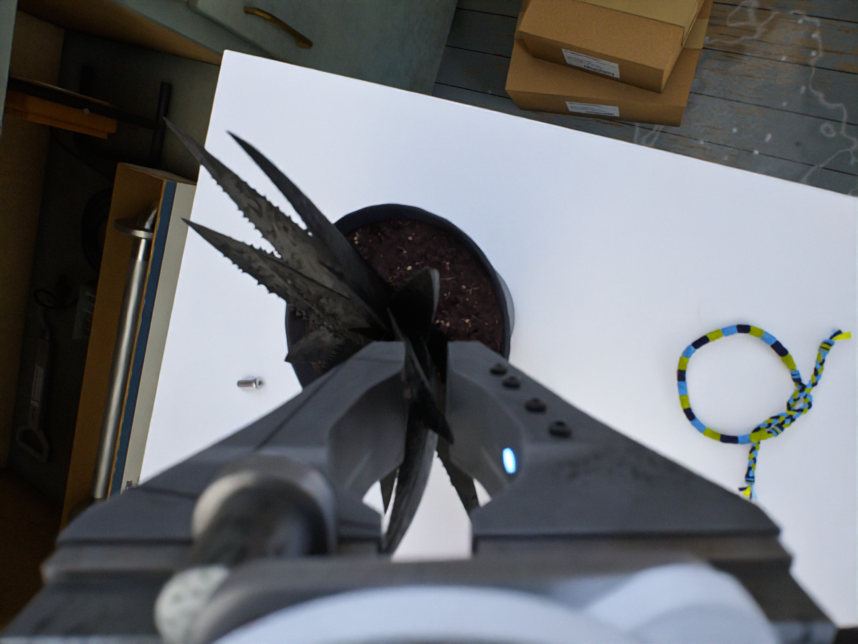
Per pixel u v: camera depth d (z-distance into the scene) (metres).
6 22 0.408
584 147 0.278
